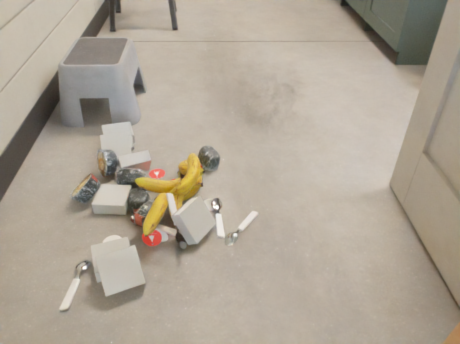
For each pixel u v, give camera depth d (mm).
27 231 1094
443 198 981
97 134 1477
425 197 1063
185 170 1223
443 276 988
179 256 1037
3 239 1069
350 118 1607
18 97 1311
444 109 994
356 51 2169
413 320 906
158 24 2446
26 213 1148
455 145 952
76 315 898
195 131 1507
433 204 1025
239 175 1305
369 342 863
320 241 1087
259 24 2485
